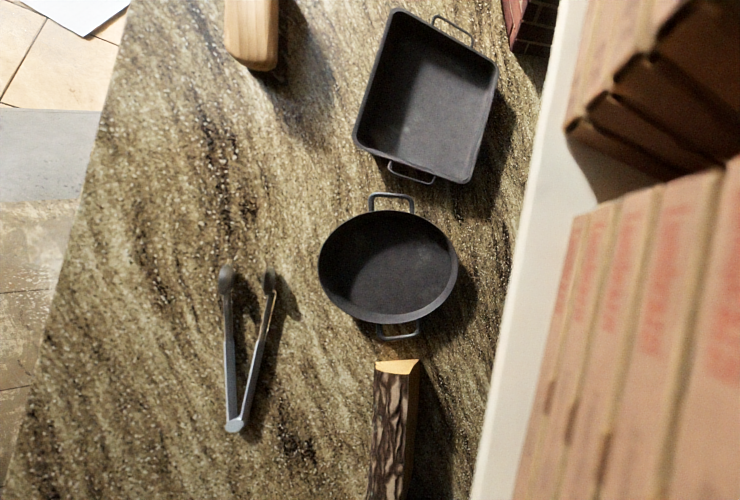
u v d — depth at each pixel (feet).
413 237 2.061
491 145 2.321
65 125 2.962
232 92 1.618
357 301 1.914
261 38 1.519
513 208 2.426
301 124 1.762
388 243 1.988
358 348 1.938
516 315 0.852
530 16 2.041
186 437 1.576
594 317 0.686
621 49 0.599
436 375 2.179
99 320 1.424
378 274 1.966
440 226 2.158
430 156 2.105
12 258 2.842
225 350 1.594
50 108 2.923
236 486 1.677
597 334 0.638
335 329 1.875
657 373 0.456
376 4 1.924
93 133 3.047
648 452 0.436
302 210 1.778
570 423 0.638
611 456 0.506
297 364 1.790
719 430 0.349
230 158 1.622
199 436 1.600
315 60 1.784
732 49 0.502
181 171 1.537
